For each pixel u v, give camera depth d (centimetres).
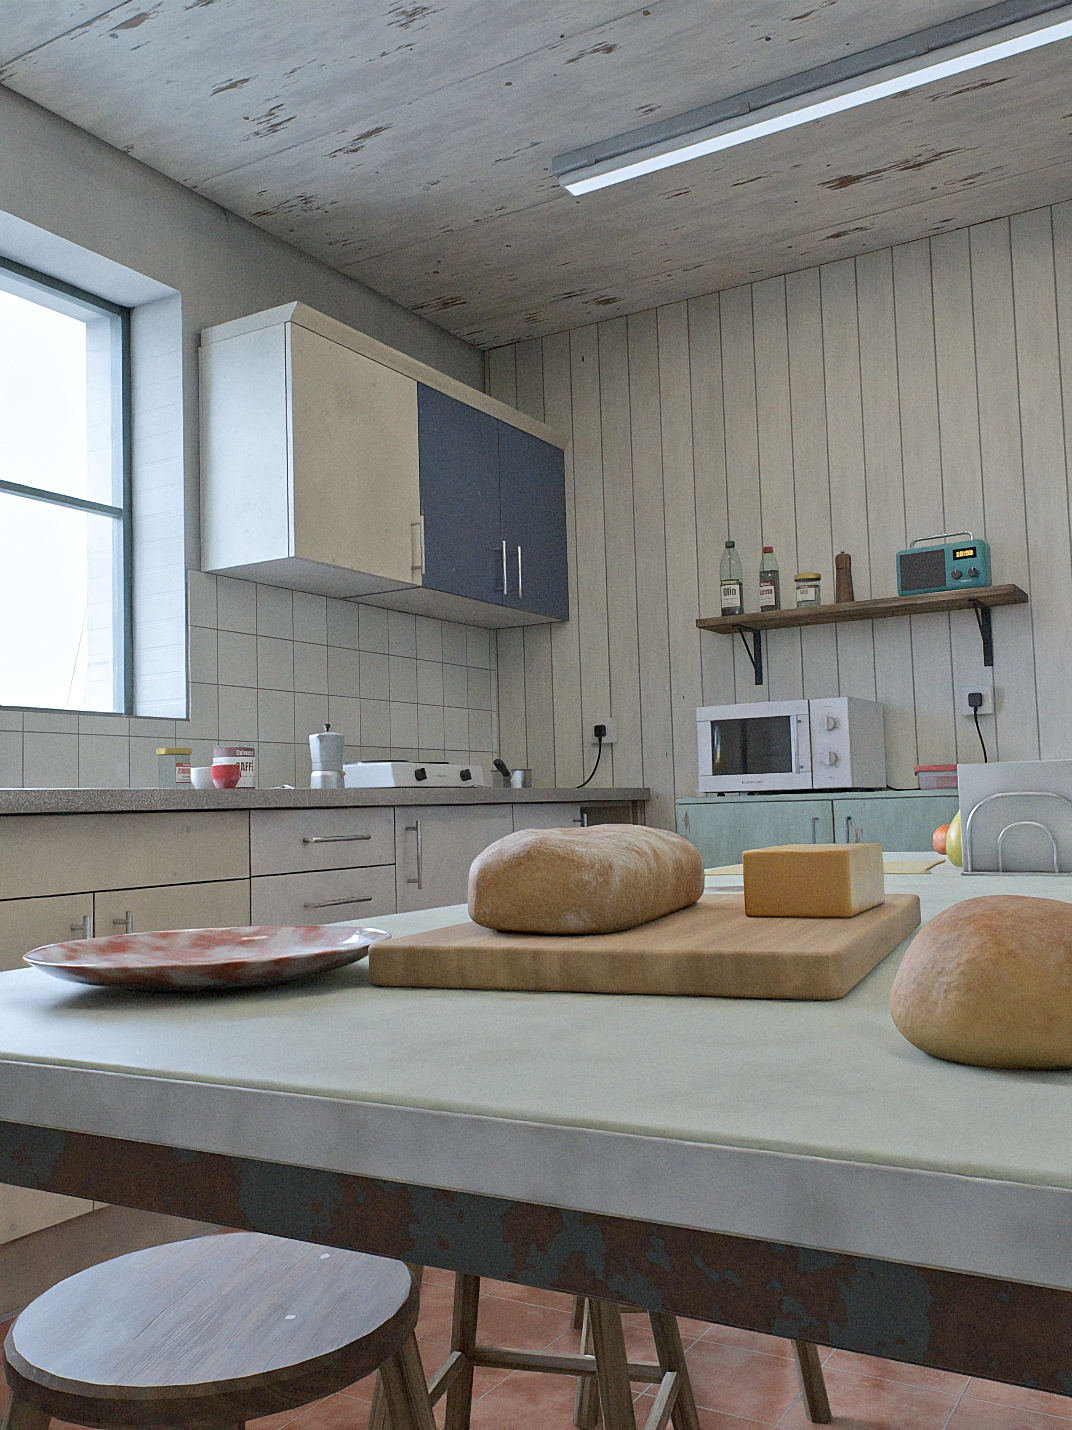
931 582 360.3
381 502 347.5
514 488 410.5
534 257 385.2
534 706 443.7
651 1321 150.8
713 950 58.3
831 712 347.5
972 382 371.0
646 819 418.8
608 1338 127.8
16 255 308.8
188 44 275.4
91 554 345.7
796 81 292.5
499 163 328.9
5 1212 206.2
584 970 60.5
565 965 60.9
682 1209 34.5
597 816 423.5
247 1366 86.7
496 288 407.1
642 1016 53.5
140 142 314.3
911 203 358.3
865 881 76.0
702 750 366.8
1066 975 40.3
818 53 285.4
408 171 331.7
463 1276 156.4
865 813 338.6
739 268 397.7
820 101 291.1
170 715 326.7
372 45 277.4
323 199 345.4
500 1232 44.6
